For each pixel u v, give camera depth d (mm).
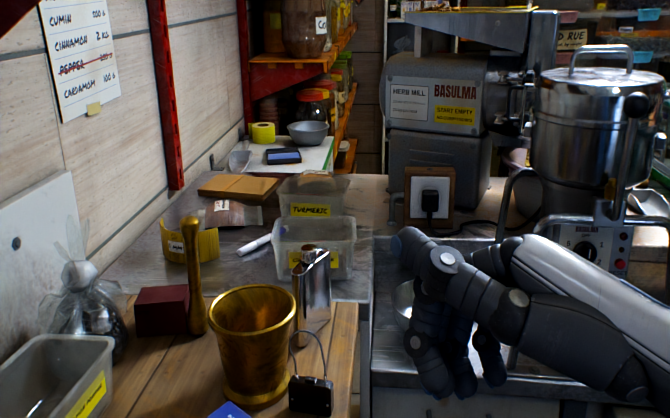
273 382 698
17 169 798
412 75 1235
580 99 832
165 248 1063
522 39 1108
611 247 904
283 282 980
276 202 1336
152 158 1235
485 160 1288
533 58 1161
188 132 1451
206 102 1590
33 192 802
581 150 851
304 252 791
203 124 1567
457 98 1205
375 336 1047
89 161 980
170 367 770
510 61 1171
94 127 995
